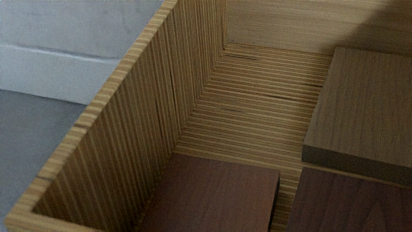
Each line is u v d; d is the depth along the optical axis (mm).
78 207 252
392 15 402
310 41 442
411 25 403
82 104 807
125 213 311
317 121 359
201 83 416
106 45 719
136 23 674
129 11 664
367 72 394
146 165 331
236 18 451
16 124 784
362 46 429
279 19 437
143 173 328
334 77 393
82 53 746
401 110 361
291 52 451
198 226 301
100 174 269
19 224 208
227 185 322
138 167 318
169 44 333
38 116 794
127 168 302
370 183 315
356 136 345
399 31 409
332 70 400
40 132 766
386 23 408
